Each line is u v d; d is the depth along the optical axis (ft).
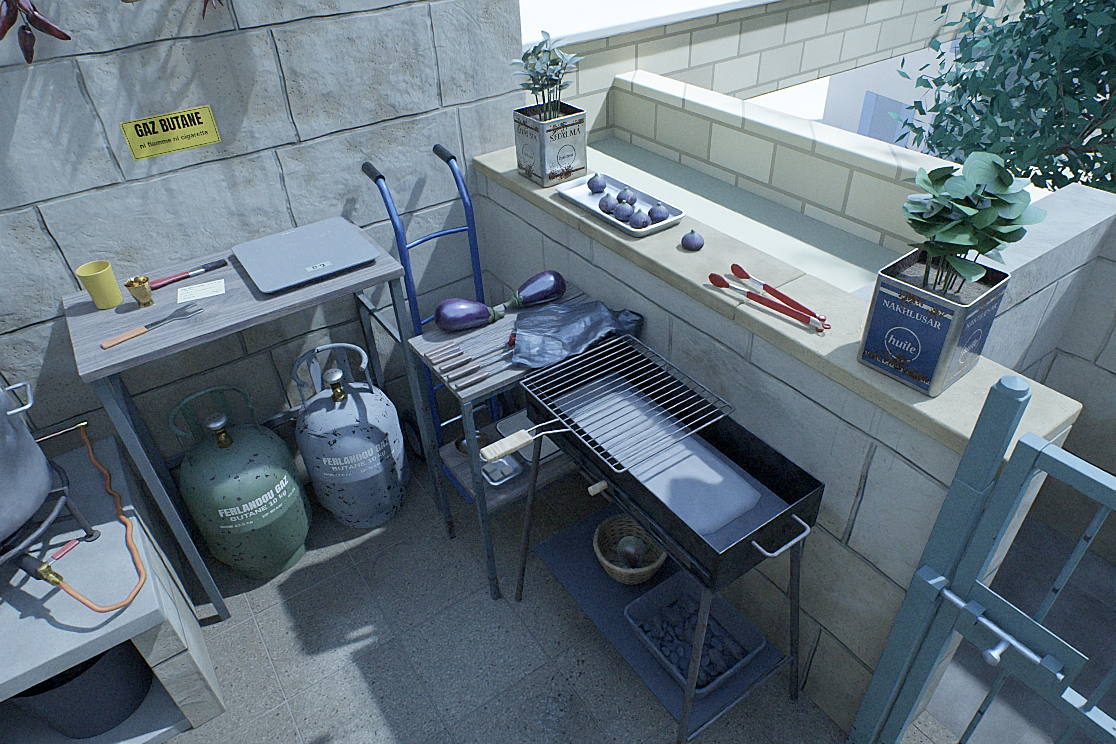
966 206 3.521
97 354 4.961
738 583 5.998
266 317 5.332
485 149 7.198
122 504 5.720
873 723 4.924
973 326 3.702
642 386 5.430
